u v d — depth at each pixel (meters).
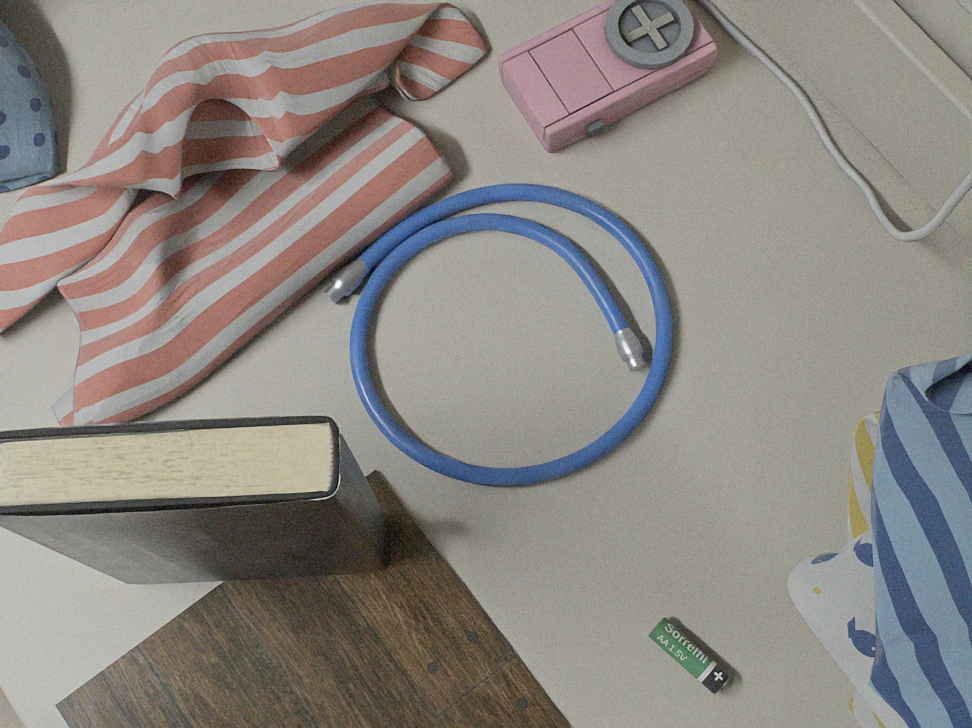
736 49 0.823
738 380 0.754
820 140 0.801
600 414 0.750
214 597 0.721
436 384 0.759
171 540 0.590
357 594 0.719
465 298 0.775
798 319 0.765
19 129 0.792
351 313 0.774
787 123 0.805
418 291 0.778
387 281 0.774
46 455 0.528
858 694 0.695
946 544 0.641
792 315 0.766
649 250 0.781
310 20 0.784
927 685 0.626
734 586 0.717
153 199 0.766
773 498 0.732
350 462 0.559
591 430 0.748
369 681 0.704
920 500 0.648
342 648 0.710
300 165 0.795
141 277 0.746
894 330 0.761
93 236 0.759
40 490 0.524
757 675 0.702
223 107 0.758
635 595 0.718
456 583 0.720
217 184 0.784
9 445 0.530
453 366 0.762
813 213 0.786
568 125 0.774
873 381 0.752
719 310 0.768
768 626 0.710
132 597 0.725
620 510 0.733
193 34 0.838
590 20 0.796
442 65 0.815
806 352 0.758
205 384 0.763
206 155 0.761
